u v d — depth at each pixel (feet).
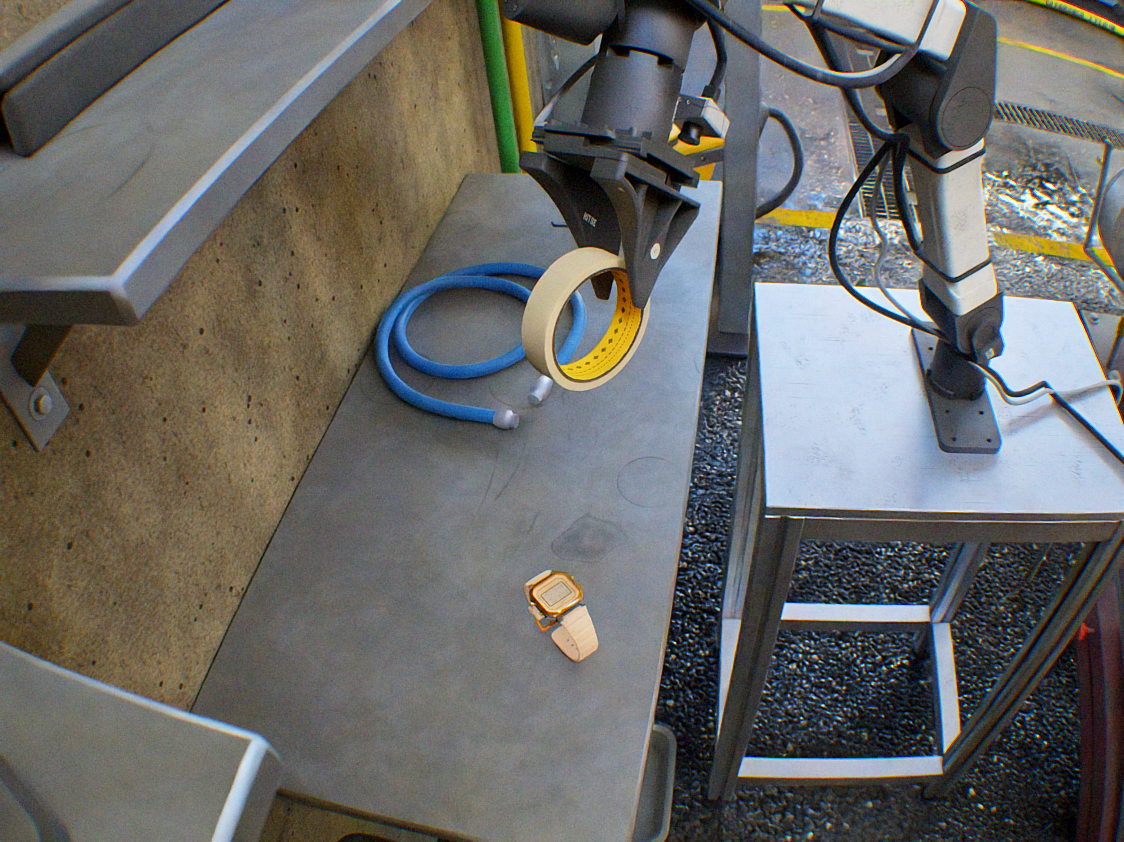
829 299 3.222
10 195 0.957
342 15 1.250
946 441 2.596
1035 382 2.779
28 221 0.881
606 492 2.564
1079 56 12.433
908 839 4.113
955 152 1.958
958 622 5.100
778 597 2.892
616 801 1.877
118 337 1.803
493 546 2.464
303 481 2.724
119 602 1.855
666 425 2.736
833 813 4.334
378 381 3.037
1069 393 2.698
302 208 2.587
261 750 0.642
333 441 2.842
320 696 2.155
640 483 2.575
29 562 1.543
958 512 2.437
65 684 0.686
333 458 2.785
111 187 0.900
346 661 2.228
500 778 1.950
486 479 2.652
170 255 0.824
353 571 2.446
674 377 2.892
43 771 0.616
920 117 1.900
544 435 2.761
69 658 1.665
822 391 2.867
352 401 2.976
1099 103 10.808
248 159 0.944
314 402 2.801
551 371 1.778
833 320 3.130
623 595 2.297
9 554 1.481
